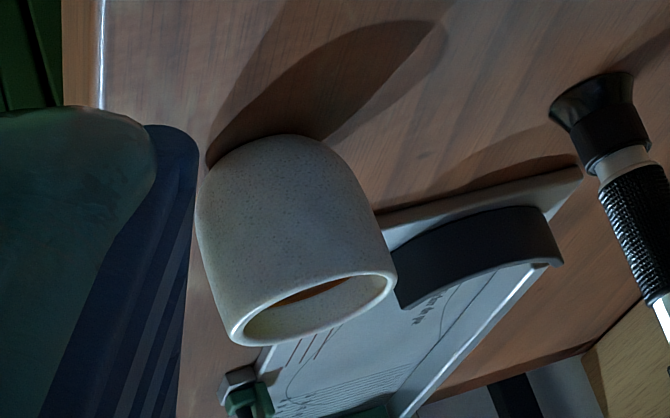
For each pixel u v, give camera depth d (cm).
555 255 59.0
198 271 54.6
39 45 58.2
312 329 46.8
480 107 49.3
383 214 55.9
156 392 6.8
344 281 47.0
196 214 44.6
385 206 55.4
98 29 35.2
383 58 42.8
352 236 42.7
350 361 73.7
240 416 70.8
